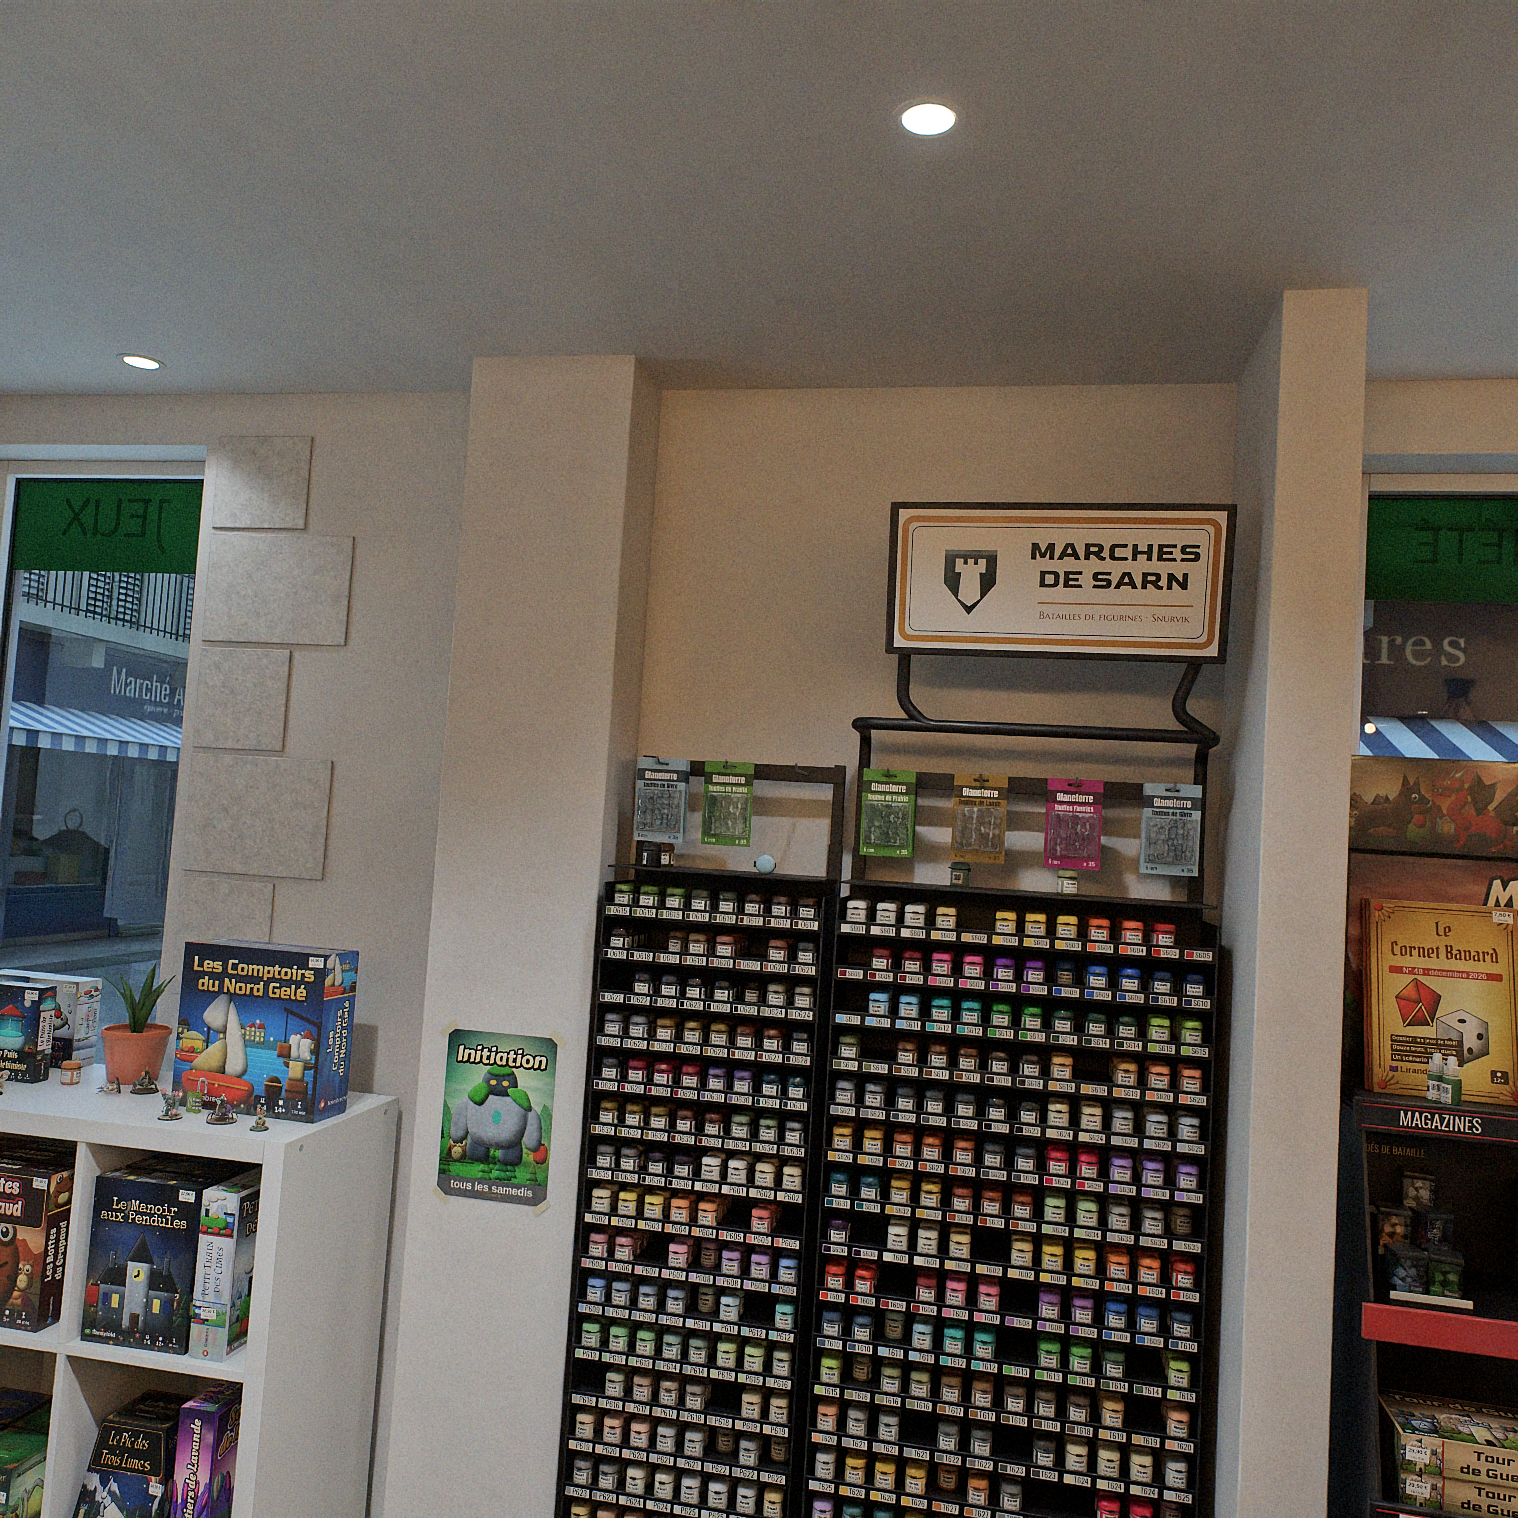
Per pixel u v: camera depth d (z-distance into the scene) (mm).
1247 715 1985
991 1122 2010
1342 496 1841
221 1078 2234
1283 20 1282
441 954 2285
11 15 1409
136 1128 2105
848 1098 2068
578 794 2254
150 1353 2090
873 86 1433
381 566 2561
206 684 2615
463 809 2296
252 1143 2062
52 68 1506
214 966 2254
